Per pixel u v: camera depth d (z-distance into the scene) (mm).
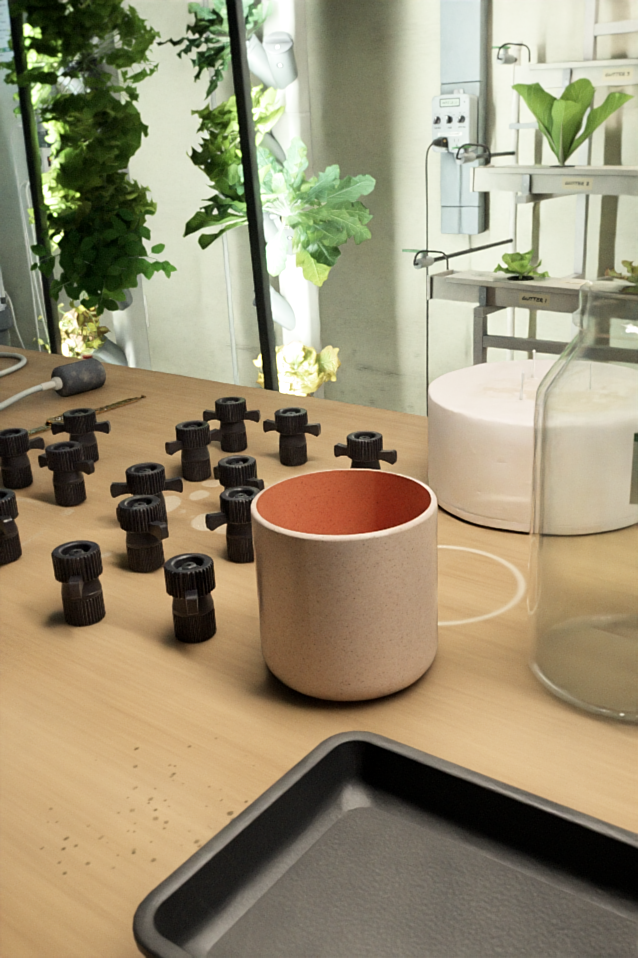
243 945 282
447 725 387
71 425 701
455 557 534
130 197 2624
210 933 286
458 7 2437
